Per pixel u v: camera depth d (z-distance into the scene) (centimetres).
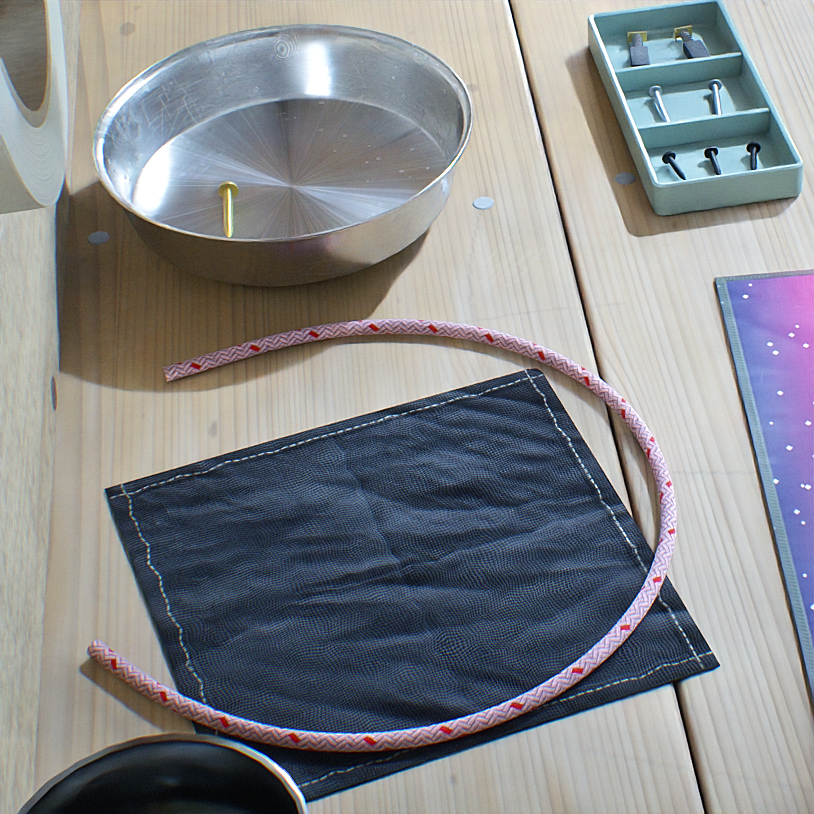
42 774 67.0
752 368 80.8
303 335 82.6
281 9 102.5
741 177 88.2
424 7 102.3
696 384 80.4
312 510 75.6
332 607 72.0
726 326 82.8
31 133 40.6
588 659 69.1
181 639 71.1
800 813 64.9
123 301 85.4
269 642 70.8
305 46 93.4
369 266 84.8
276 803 54.0
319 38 93.2
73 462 78.1
